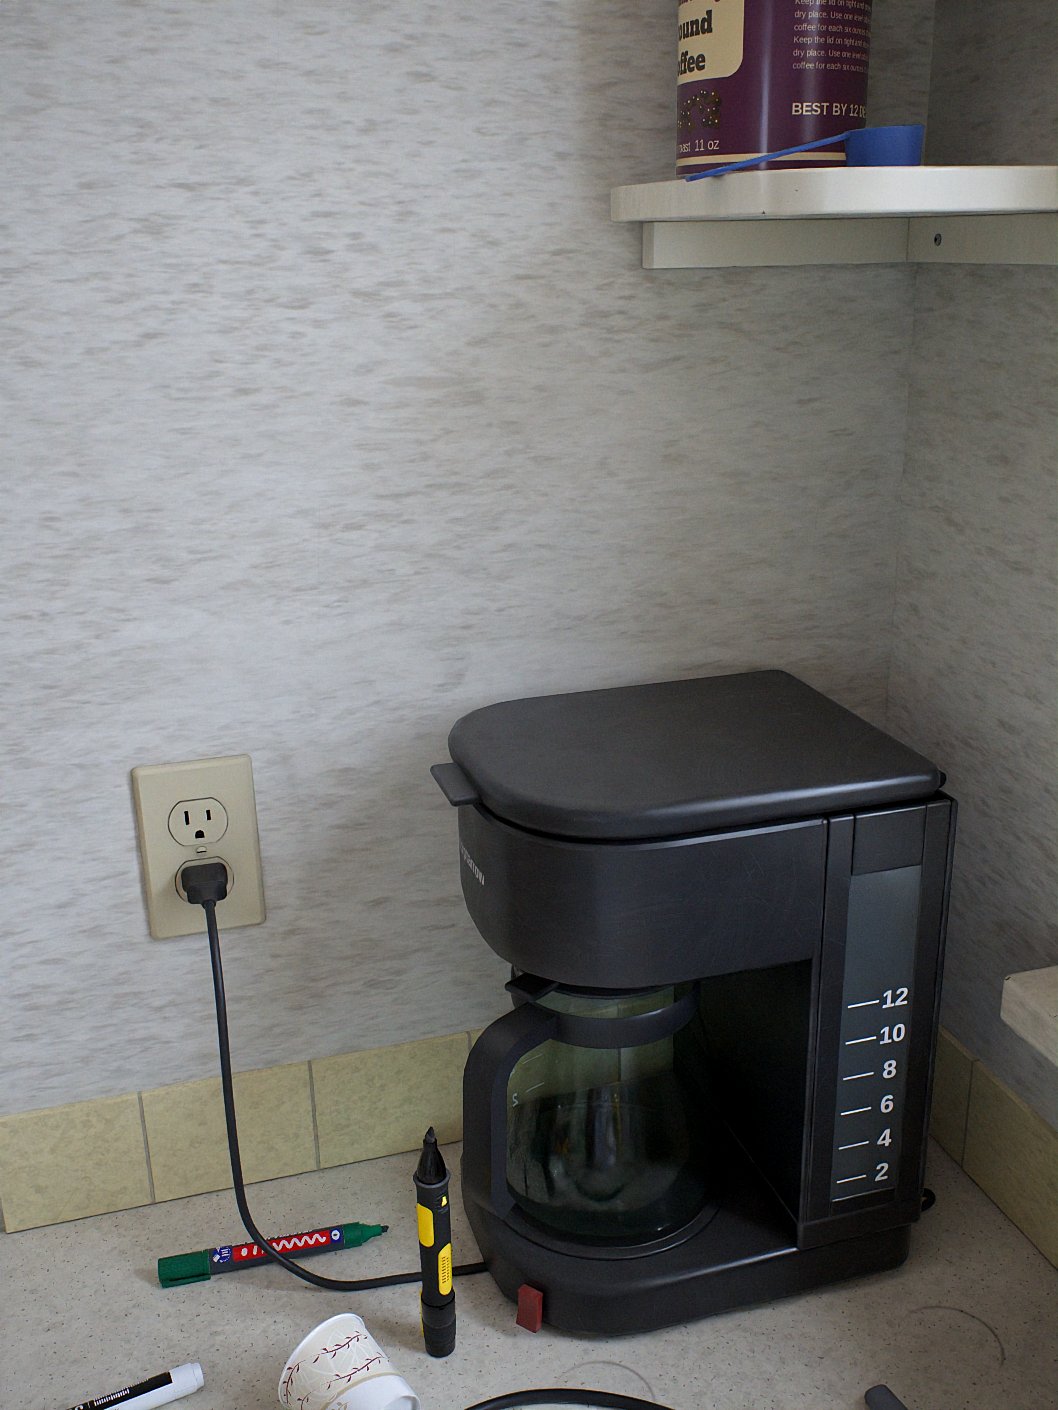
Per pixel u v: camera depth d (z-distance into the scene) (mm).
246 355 750
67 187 699
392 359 774
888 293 851
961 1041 902
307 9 706
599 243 788
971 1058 885
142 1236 862
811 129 690
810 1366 753
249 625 797
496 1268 797
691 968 700
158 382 741
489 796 699
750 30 677
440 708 848
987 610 821
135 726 795
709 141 705
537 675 861
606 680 876
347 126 729
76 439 737
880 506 896
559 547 839
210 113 708
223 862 830
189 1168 889
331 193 737
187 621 785
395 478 795
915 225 815
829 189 592
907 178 592
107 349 728
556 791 686
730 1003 837
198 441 757
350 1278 824
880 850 711
